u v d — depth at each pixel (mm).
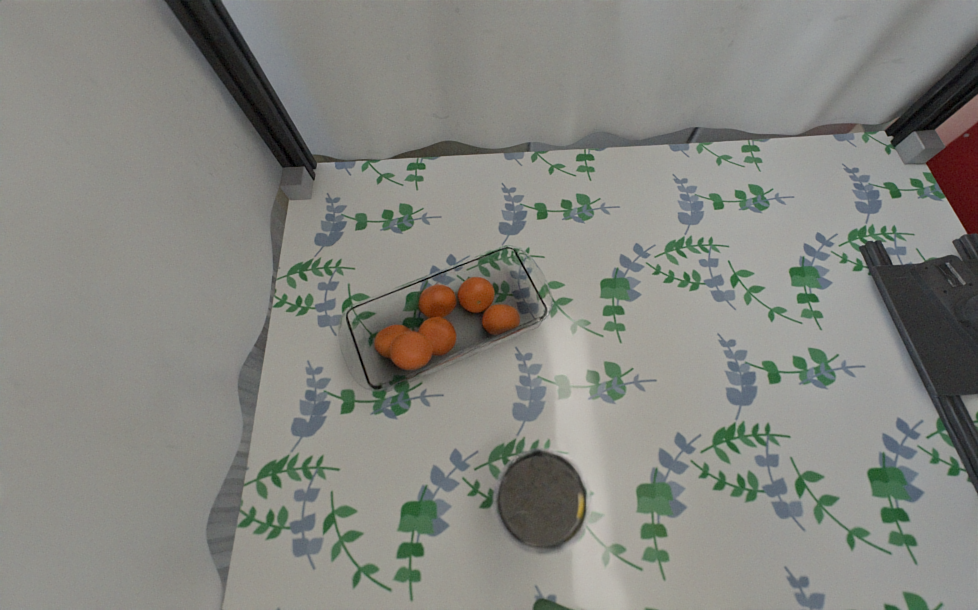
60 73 348
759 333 601
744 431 549
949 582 486
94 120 372
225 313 526
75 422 341
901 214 680
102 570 370
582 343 595
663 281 633
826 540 501
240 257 559
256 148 636
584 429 549
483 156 725
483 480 525
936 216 678
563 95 643
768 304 619
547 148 1505
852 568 490
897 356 589
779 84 661
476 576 485
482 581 483
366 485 522
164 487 436
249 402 845
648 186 701
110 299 387
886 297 598
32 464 315
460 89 633
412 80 616
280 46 543
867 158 724
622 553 494
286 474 527
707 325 606
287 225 670
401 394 566
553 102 657
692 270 640
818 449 540
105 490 374
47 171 328
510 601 476
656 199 691
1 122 300
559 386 571
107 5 408
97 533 372
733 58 632
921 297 594
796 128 731
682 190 698
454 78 619
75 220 349
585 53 585
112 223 378
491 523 506
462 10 523
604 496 518
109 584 369
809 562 492
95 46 391
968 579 488
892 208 684
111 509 383
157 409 418
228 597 477
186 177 477
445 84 634
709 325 606
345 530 503
